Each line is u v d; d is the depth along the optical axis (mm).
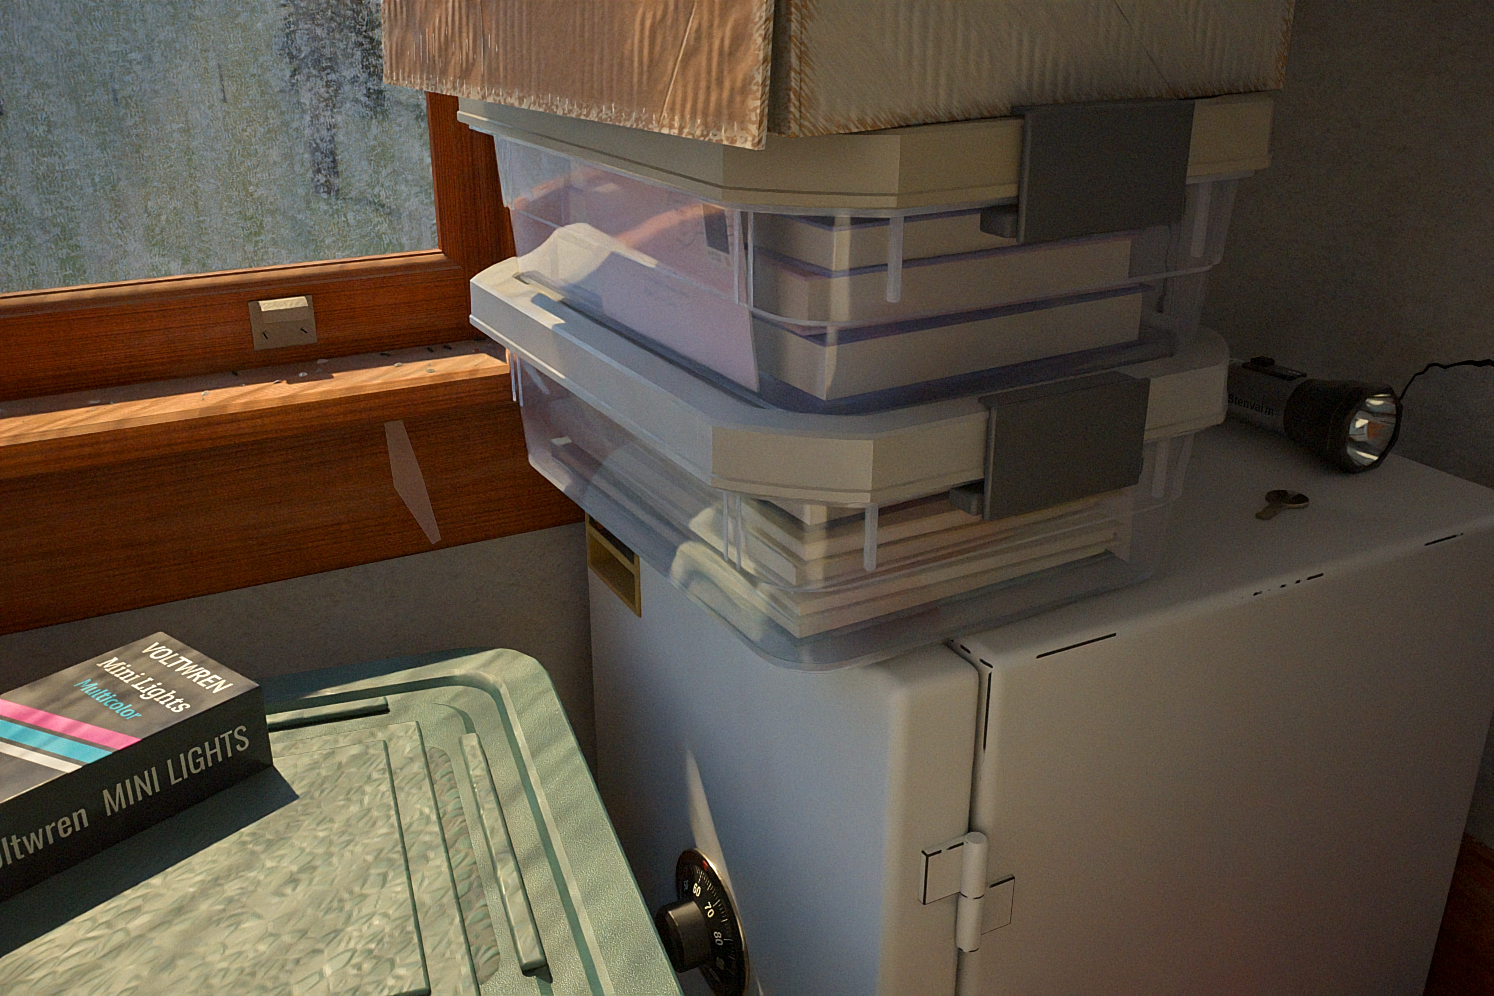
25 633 878
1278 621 722
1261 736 750
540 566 1040
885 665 634
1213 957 804
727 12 468
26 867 632
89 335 868
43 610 859
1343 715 782
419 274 955
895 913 662
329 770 728
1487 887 1049
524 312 736
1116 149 542
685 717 850
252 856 659
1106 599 693
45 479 834
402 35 680
